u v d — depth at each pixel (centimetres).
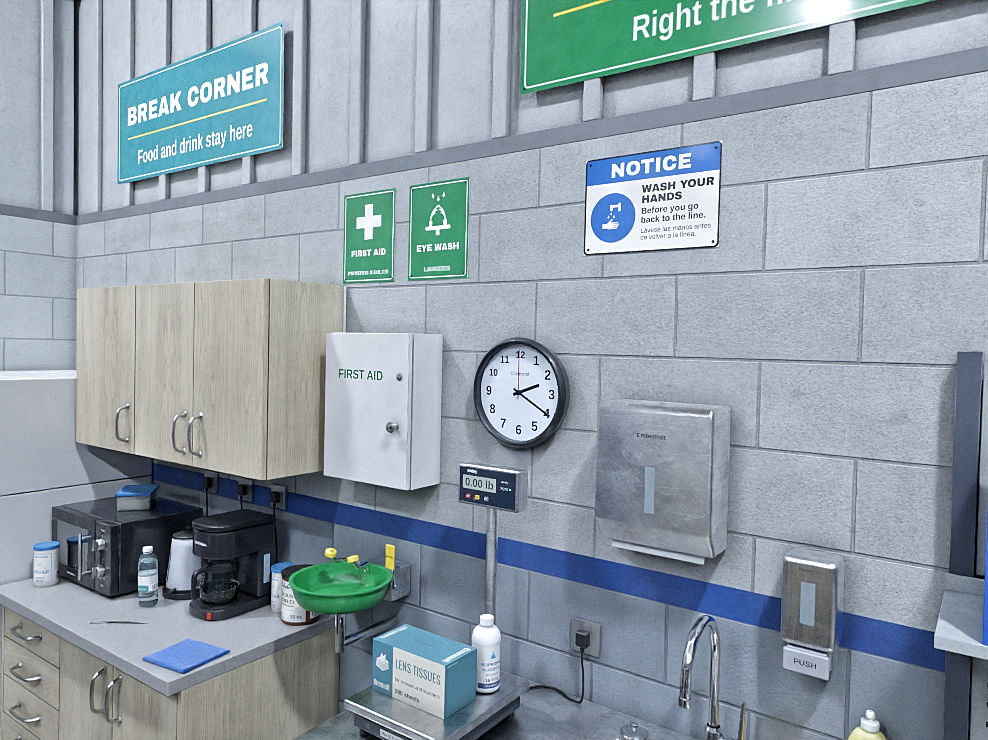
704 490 155.7
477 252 208.0
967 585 134.1
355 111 237.7
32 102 337.9
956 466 135.9
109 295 267.5
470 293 209.6
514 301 200.5
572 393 189.8
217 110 282.9
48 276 343.2
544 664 195.7
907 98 144.2
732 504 165.3
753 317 162.2
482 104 210.2
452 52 216.6
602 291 184.4
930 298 142.2
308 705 233.0
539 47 195.2
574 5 188.7
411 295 223.3
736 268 164.3
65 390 282.6
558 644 193.0
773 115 159.3
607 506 169.5
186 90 295.5
